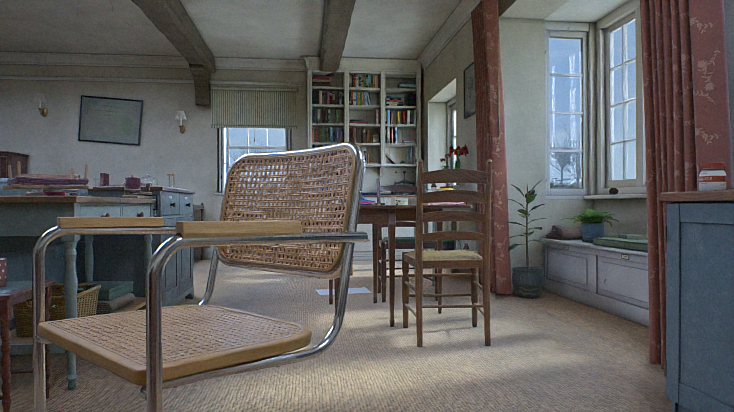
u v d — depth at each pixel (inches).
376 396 77.22
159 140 272.91
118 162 270.33
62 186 85.32
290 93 278.98
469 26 203.48
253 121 276.61
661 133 85.43
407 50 261.82
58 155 266.57
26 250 102.43
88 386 81.34
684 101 79.30
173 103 273.75
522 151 173.35
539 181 158.75
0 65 262.85
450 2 199.73
